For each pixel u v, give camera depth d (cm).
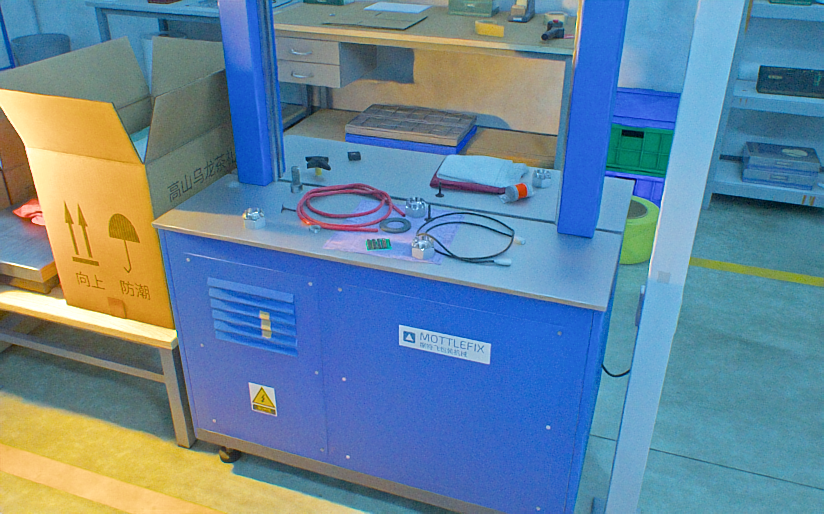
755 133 362.0
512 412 153.2
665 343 149.7
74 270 188.3
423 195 177.2
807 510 186.5
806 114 317.0
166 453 202.1
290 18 350.7
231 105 173.1
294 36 342.5
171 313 183.3
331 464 180.1
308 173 189.0
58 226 182.7
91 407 218.8
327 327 160.2
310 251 151.0
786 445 207.5
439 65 401.2
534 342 143.4
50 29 479.9
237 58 166.8
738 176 351.2
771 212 347.9
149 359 240.2
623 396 225.9
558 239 157.1
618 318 264.9
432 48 322.6
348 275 151.7
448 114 389.2
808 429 213.5
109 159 167.0
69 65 187.5
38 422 212.7
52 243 186.4
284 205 171.2
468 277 142.2
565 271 144.7
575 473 155.1
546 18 340.7
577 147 149.3
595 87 142.7
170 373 191.4
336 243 154.1
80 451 202.5
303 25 335.7
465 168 186.7
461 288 143.7
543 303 138.9
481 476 164.5
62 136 166.3
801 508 187.1
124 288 185.0
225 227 160.5
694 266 300.0
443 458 166.0
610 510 174.8
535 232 159.9
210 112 181.1
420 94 412.7
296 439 180.1
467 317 146.1
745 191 340.4
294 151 203.3
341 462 178.5
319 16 356.0
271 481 193.4
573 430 150.1
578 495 190.2
